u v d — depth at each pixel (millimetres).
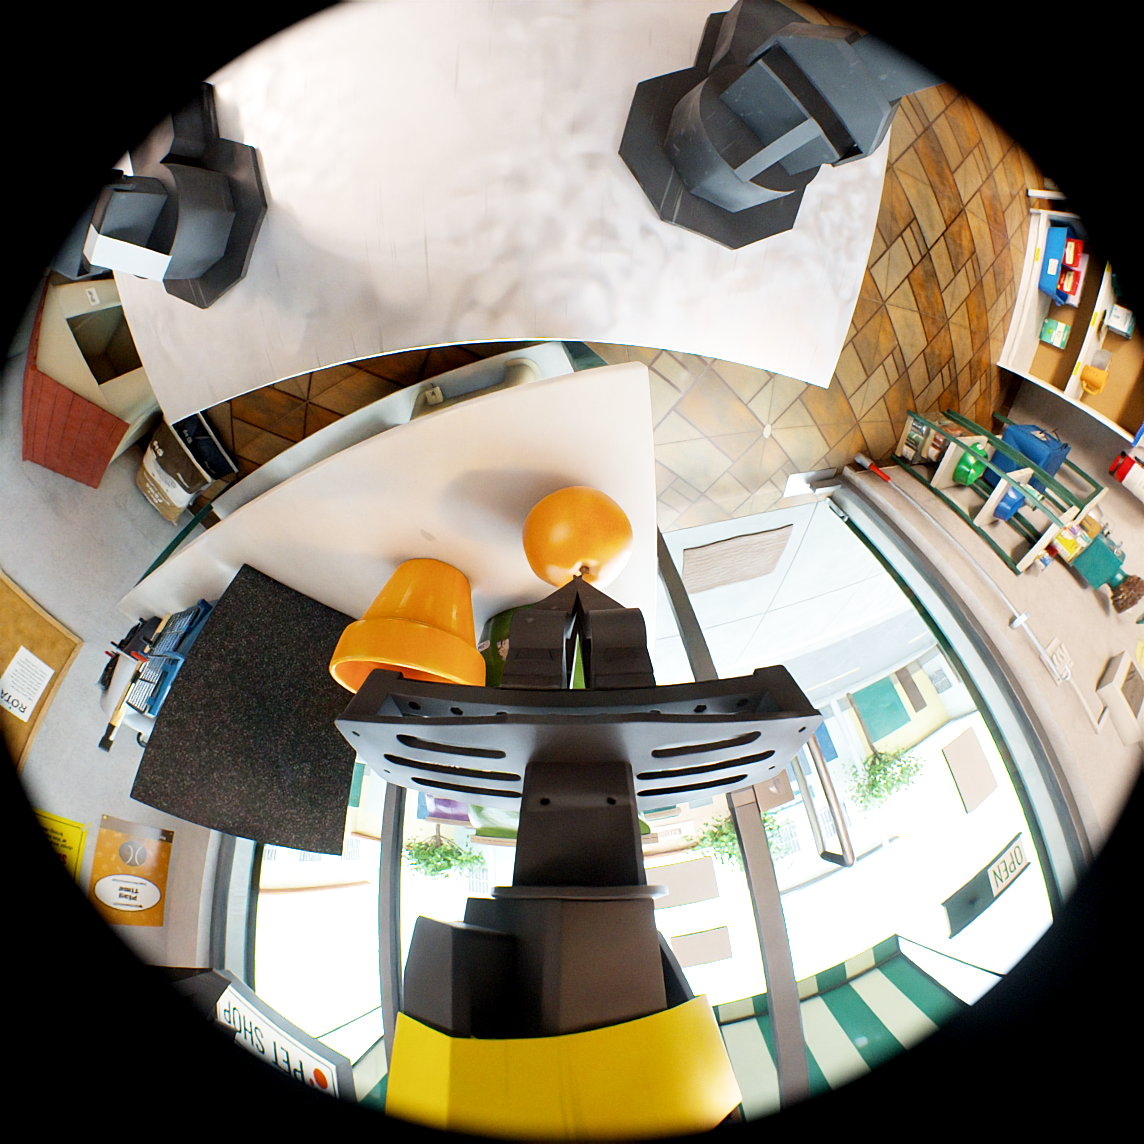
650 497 260
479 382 628
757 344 282
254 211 90
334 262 170
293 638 271
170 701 120
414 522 253
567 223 189
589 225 191
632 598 369
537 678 87
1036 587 373
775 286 228
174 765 94
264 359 215
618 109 98
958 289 391
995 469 480
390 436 193
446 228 177
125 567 426
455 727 61
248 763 157
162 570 239
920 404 800
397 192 137
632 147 126
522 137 118
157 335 120
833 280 209
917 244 343
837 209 142
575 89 81
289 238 132
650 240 203
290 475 698
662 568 941
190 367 175
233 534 225
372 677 83
